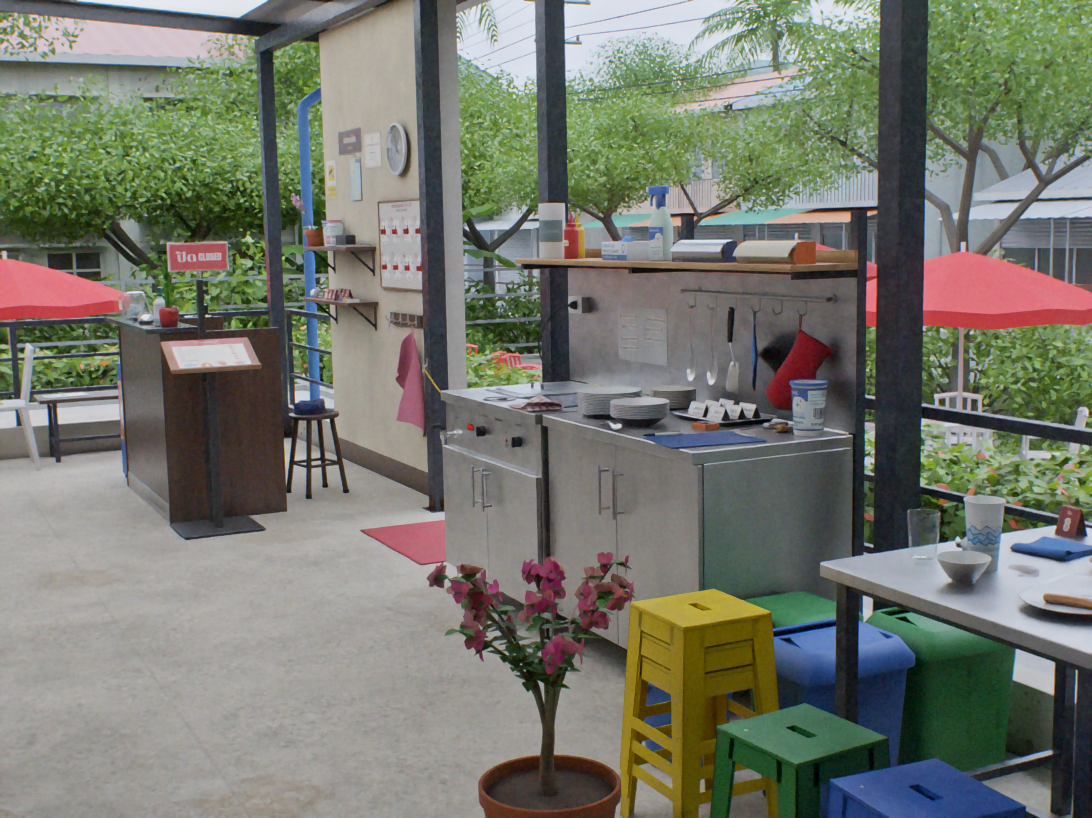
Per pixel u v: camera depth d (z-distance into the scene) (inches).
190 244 278.52
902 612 153.28
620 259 203.47
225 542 270.21
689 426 180.37
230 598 228.43
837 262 169.95
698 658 129.67
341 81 345.53
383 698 177.90
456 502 224.02
